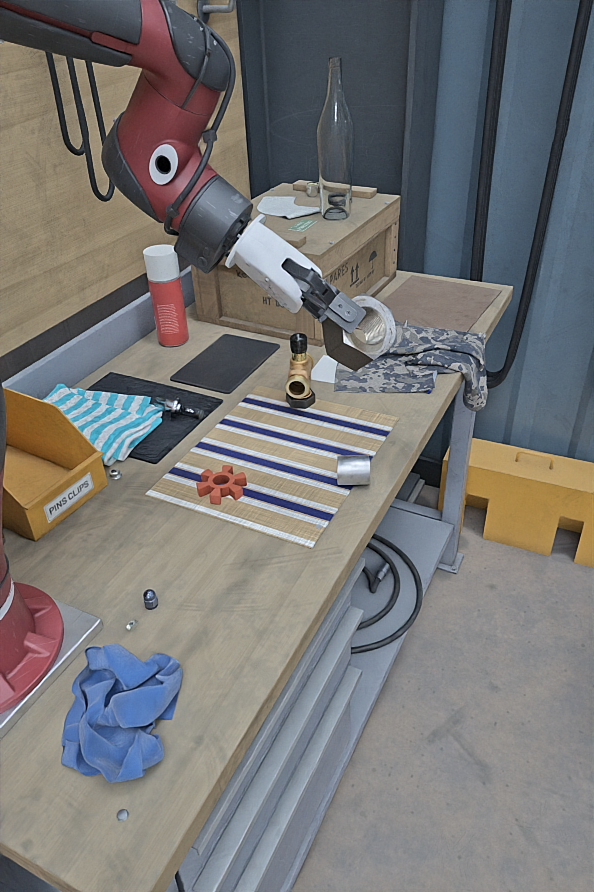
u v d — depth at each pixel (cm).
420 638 194.0
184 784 70.1
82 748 70.4
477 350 140.2
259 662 81.7
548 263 188.4
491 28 165.9
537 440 220.6
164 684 74.4
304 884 144.6
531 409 215.1
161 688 73.9
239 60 164.8
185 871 79.1
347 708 132.6
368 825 153.6
